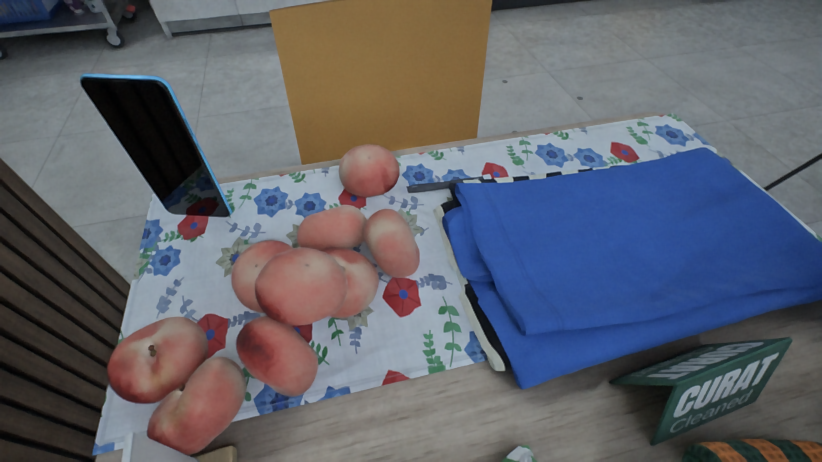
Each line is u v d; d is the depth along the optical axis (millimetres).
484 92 1944
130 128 339
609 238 384
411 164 484
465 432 293
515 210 410
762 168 1579
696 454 267
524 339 310
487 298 342
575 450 285
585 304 326
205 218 428
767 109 1842
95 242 1348
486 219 395
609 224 396
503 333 315
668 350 332
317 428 295
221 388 259
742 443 267
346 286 300
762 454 259
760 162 1602
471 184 420
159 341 295
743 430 293
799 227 371
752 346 278
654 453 283
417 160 489
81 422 814
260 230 417
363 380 316
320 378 318
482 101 1893
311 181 465
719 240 379
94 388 871
